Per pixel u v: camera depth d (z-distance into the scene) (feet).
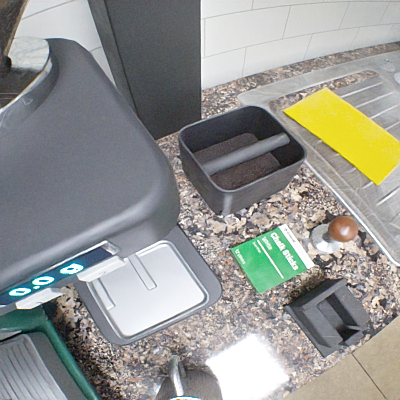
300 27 1.715
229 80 1.963
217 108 1.844
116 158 0.422
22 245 0.357
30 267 0.350
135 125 0.457
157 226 0.454
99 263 0.463
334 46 2.119
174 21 0.986
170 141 1.714
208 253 1.407
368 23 1.966
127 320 1.153
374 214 1.503
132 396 1.069
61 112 0.470
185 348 1.193
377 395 3.191
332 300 1.204
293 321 1.250
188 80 1.376
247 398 1.073
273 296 1.309
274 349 1.188
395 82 2.073
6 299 0.371
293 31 1.730
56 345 0.995
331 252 1.375
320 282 1.336
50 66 0.476
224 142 1.602
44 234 0.366
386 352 3.535
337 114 1.845
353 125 1.803
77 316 1.245
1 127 0.430
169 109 1.521
